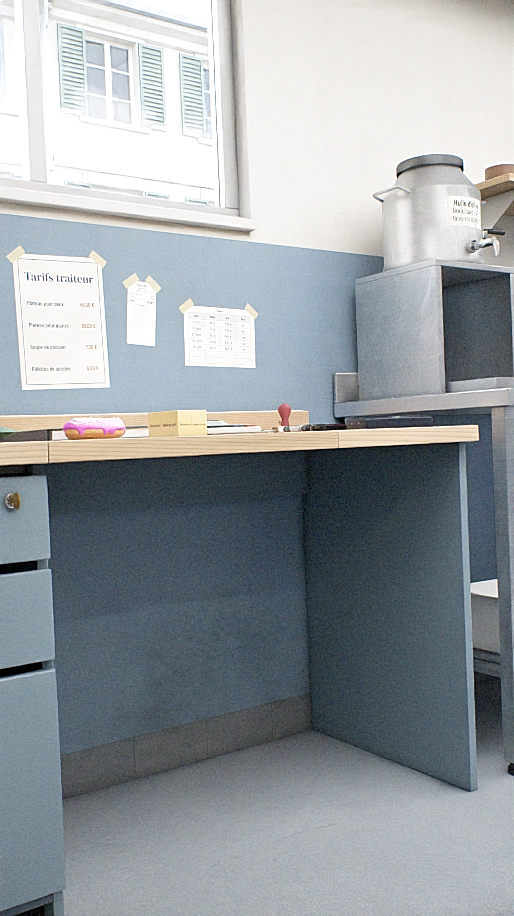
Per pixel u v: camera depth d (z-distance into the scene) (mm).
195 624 2189
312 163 2407
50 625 1366
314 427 1799
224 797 1964
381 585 2140
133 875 1625
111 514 2061
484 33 2808
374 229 2536
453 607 1952
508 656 2007
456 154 2732
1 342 1914
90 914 1496
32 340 1952
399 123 2594
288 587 2354
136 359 2099
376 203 2541
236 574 2260
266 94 2320
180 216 2141
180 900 1530
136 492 2062
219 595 2230
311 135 2406
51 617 1367
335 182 2453
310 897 1522
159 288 2134
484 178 2805
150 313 2120
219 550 2231
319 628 2345
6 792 1325
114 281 2068
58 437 1538
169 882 1594
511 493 1994
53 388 1980
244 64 2282
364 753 2199
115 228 2070
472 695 1939
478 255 2304
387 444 1746
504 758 2030
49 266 1976
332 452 2267
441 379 2188
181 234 2171
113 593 2063
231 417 2231
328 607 2310
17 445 1317
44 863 1358
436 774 2019
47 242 1974
